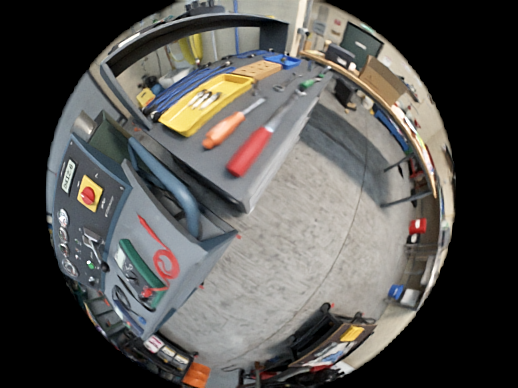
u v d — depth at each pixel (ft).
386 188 3.575
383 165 3.898
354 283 2.651
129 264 0.535
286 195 3.504
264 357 1.773
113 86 0.231
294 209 3.401
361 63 2.919
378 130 4.638
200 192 3.530
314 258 3.025
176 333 2.050
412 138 0.801
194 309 2.549
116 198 0.688
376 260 2.789
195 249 0.718
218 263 3.022
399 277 2.167
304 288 2.781
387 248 2.856
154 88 3.539
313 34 2.878
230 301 2.703
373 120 4.897
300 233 3.228
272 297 2.740
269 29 0.859
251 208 2.824
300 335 2.166
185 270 0.676
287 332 2.271
